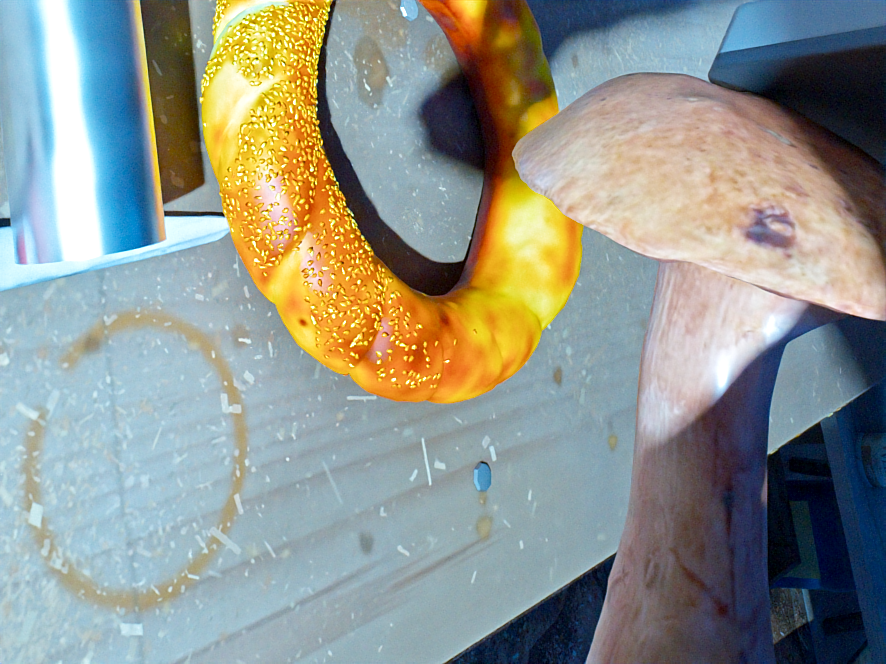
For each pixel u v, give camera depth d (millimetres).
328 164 343
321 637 335
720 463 87
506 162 440
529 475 431
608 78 558
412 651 362
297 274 327
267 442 337
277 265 327
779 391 622
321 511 347
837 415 1691
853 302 73
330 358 338
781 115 94
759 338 88
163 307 320
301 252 327
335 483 354
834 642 2551
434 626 372
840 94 94
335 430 359
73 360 294
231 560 317
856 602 2694
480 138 461
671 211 78
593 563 450
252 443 333
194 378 323
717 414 88
